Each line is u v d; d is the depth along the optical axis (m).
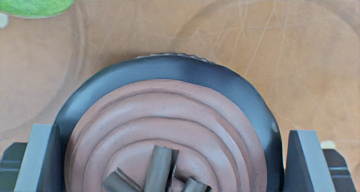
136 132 0.215
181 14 0.262
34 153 0.213
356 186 0.270
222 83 0.229
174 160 0.211
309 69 0.263
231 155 0.218
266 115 0.230
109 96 0.227
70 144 0.230
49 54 0.268
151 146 0.211
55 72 0.269
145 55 0.266
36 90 0.271
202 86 0.228
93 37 0.266
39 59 0.269
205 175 0.212
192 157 0.211
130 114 0.219
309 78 0.264
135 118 0.219
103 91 0.231
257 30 0.262
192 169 0.211
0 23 0.267
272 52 0.263
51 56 0.268
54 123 0.236
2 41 0.268
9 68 0.270
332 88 0.264
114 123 0.220
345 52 0.261
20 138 0.274
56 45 0.267
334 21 0.260
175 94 0.222
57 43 0.267
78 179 0.223
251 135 0.228
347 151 0.268
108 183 0.210
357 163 0.268
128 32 0.265
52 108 0.272
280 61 0.263
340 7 0.258
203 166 0.211
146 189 0.209
